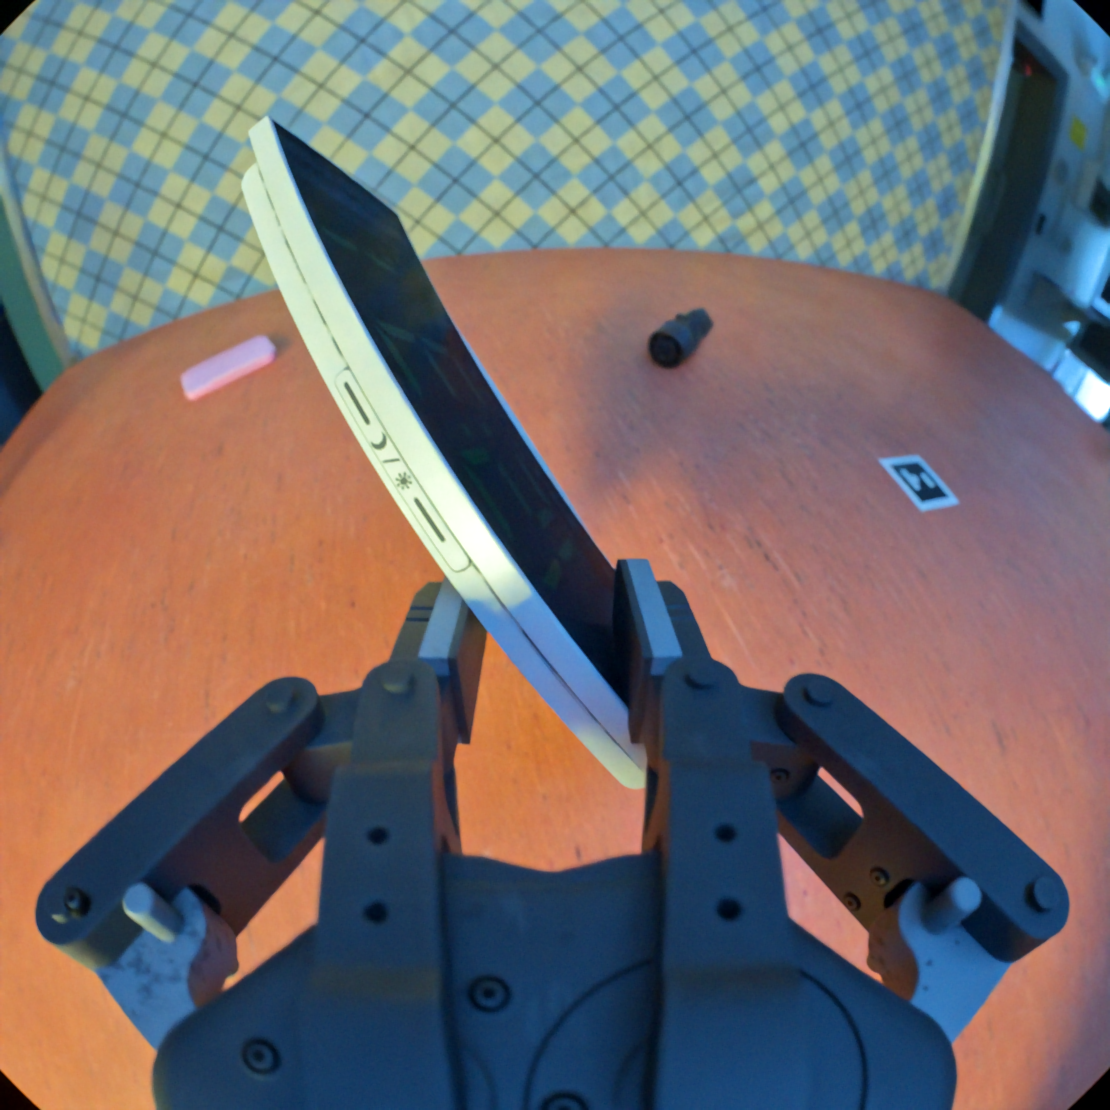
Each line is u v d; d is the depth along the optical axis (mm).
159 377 419
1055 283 1253
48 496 294
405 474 87
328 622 233
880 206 655
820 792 71
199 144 371
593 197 601
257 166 73
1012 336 1651
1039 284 1366
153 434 345
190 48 258
